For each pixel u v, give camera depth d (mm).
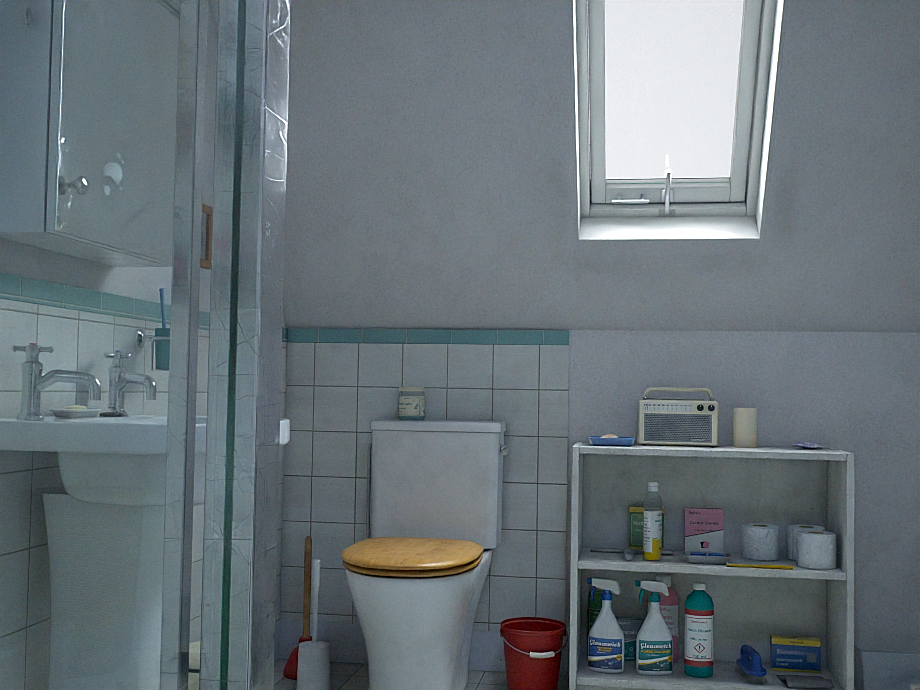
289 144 3018
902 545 3105
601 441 3030
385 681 2734
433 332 3354
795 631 3123
